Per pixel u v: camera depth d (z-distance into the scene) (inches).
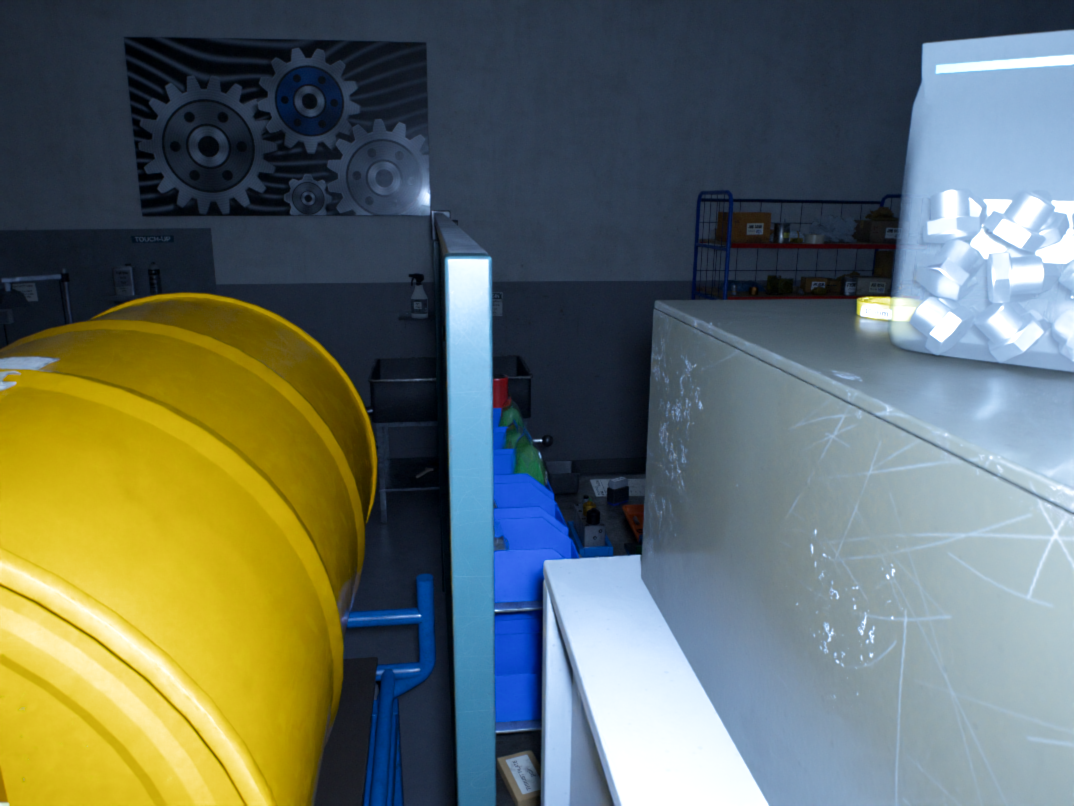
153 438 25.25
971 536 7.18
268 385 36.97
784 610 11.19
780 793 11.43
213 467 26.37
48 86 164.05
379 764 47.08
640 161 185.26
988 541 6.95
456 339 19.99
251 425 31.63
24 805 18.49
